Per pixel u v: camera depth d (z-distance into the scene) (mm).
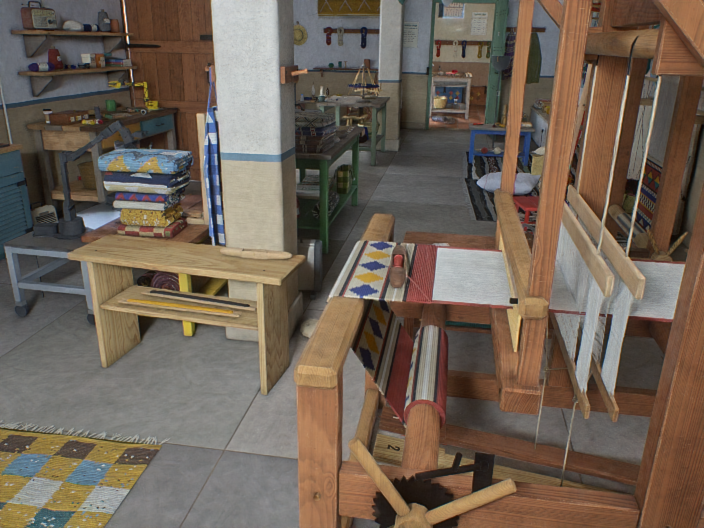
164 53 6073
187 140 6332
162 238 2965
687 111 3039
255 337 3058
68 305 3454
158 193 2878
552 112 1089
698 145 4567
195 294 2828
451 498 1307
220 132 2738
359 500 1350
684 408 1139
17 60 4656
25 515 1928
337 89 10613
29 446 2251
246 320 2575
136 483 2086
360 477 1328
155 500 2011
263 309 2468
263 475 2134
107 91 5890
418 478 1272
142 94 6283
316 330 1377
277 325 2640
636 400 2331
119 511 1962
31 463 2162
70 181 5417
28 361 2852
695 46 942
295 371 1230
